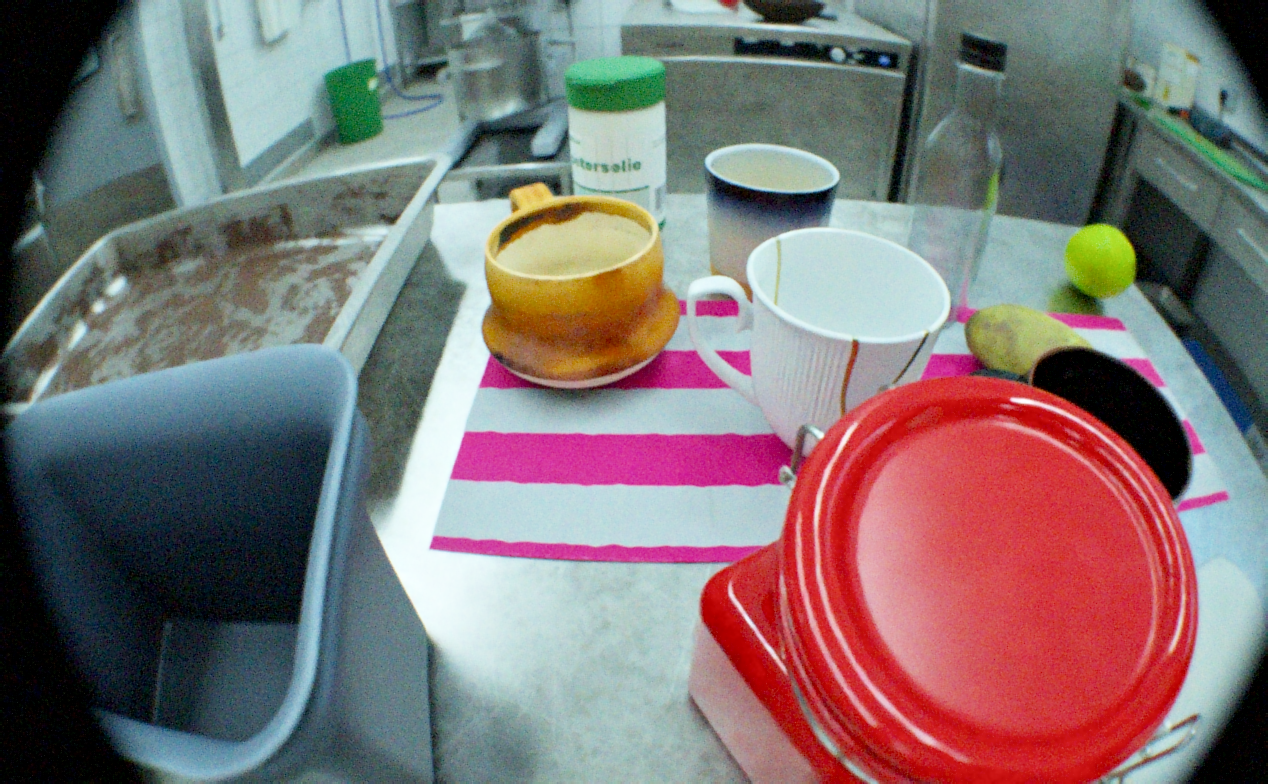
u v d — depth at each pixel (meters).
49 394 0.347
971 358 0.363
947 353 0.367
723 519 0.279
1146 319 0.405
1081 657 0.097
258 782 0.078
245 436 0.158
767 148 0.408
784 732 0.130
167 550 0.180
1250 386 1.329
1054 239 0.502
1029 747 0.081
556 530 0.275
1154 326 0.398
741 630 0.146
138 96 1.123
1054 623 0.104
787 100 1.528
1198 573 0.210
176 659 0.196
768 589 0.152
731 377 0.294
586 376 0.313
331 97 3.256
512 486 0.294
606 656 0.229
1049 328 0.310
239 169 2.439
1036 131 1.425
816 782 0.122
